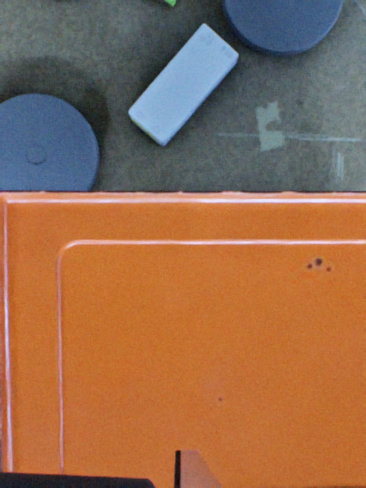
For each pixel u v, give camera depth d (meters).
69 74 0.489
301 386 0.250
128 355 0.247
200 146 0.496
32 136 0.474
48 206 0.239
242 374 0.249
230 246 0.245
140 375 0.247
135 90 0.492
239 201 0.240
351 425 0.252
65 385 0.247
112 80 0.490
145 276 0.245
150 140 0.495
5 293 0.239
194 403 0.249
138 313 0.246
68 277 0.244
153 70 0.491
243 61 0.493
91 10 0.486
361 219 0.244
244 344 0.248
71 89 0.490
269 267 0.246
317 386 0.250
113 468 0.250
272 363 0.249
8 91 0.488
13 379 0.242
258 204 0.241
